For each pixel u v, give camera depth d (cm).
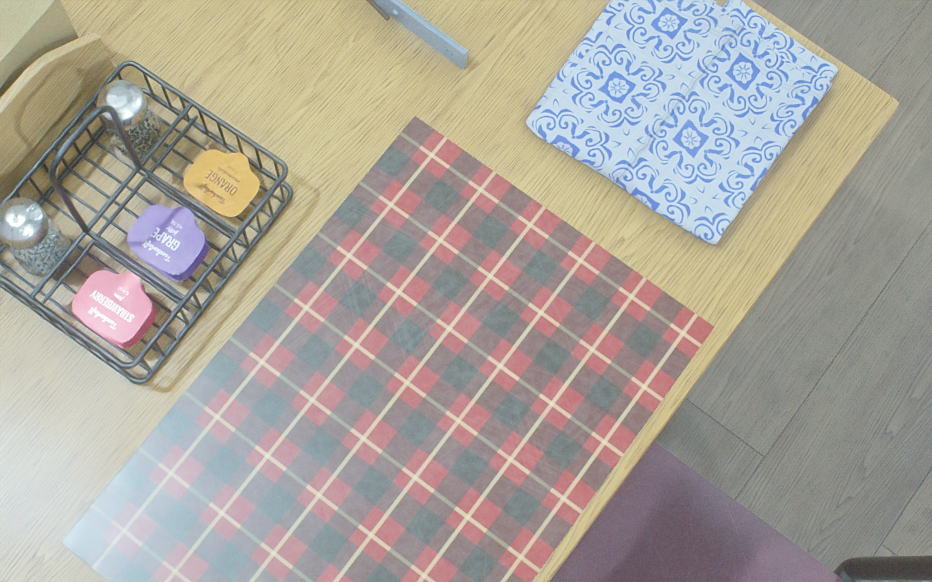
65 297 100.5
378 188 103.8
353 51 107.3
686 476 128.3
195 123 104.4
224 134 104.8
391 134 105.3
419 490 97.2
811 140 106.5
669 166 103.9
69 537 95.3
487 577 95.5
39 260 101.3
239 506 96.3
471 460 97.9
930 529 173.2
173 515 96.0
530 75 107.3
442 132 105.5
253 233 102.5
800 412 177.1
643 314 101.6
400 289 101.5
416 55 107.4
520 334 100.8
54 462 96.9
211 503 96.3
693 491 127.4
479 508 96.9
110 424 97.9
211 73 106.3
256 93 106.0
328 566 95.3
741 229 104.1
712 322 101.8
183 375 99.1
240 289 101.2
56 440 97.4
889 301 182.1
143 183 100.5
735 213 102.8
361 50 107.4
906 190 187.0
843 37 193.6
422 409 98.9
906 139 189.3
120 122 90.8
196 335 100.0
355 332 100.4
